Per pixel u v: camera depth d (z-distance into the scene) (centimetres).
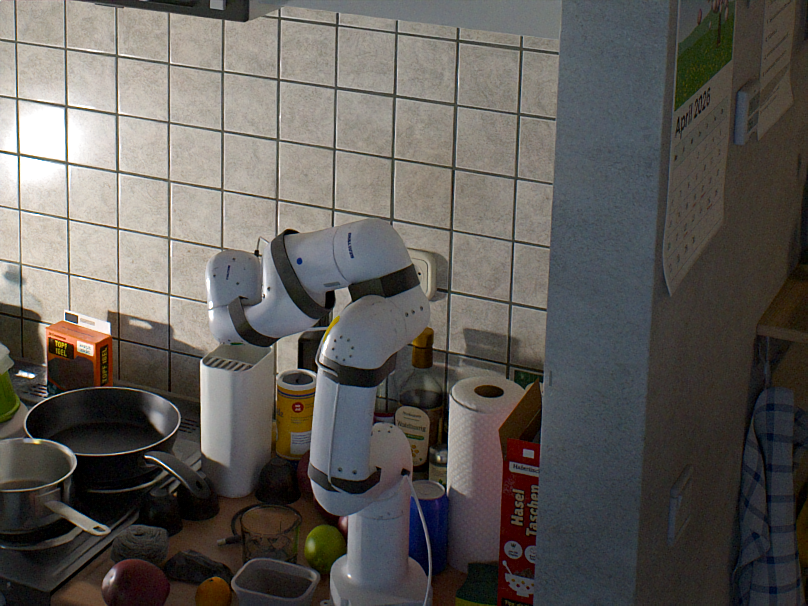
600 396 221.6
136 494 278.1
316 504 269.7
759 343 275.9
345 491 226.4
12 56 313.8
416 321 230.2
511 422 240.3
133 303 312.2
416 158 282.8
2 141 318.2
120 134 306.8
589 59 214.1
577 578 227.7
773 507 274.4
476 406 251.8
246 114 295.1
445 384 288.1
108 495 277.6
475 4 238.6
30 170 316.7
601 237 217.7
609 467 222.9
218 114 297.4
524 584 238.5
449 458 257.1
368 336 222.4
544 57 270.3
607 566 225.5
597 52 213.5
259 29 291.0
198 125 299.6
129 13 301.4
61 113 311.4
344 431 224.5
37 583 252.2
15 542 262.4
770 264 278.8
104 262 313.3
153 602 244.0
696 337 239.2
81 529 266.8
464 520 255.6
